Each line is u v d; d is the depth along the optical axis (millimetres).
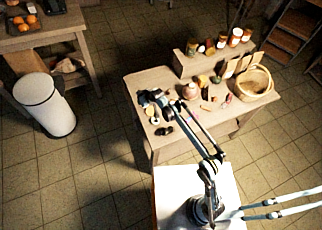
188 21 3028
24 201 1554
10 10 1371
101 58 2444
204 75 1320
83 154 1799
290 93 2454
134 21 2896
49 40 1392
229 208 980
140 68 2422
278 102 2358
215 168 611
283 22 2410
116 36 2685
